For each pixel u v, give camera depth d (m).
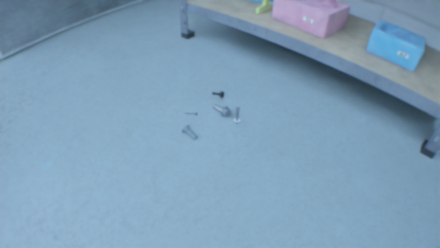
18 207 0.430
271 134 0.598
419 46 0.544
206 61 0.822
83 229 0.415
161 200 0.469
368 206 0.461
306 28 0.685
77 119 0.618
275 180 0.508
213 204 0.467
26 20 0.855
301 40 0.648
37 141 0.558
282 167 0.531
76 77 0.754
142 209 0.453
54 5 0.917
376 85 0.568
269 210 0.460
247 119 0.633
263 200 0.475
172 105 0.663
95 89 0.709
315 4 0.755
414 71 0.574
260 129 0.609
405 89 0.522
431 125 0.636
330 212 0.455
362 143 0.583
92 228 0.418
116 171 0.511
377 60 0.599
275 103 0.679
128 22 1.059
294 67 0.813
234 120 0.616
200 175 0.513
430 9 0.670
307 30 0.686
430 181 0.499
